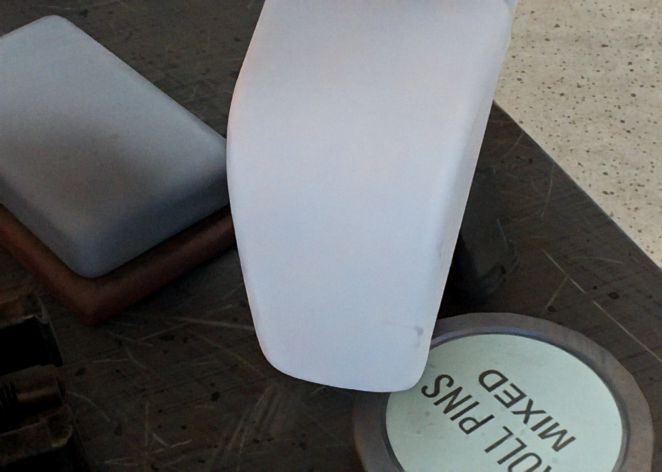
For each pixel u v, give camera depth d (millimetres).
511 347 355
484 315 362
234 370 401
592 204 455
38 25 464
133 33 523
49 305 419
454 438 333
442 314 418
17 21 529
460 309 419
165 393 394
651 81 1943
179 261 421
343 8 315
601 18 2057
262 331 317
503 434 334
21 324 374
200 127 426
